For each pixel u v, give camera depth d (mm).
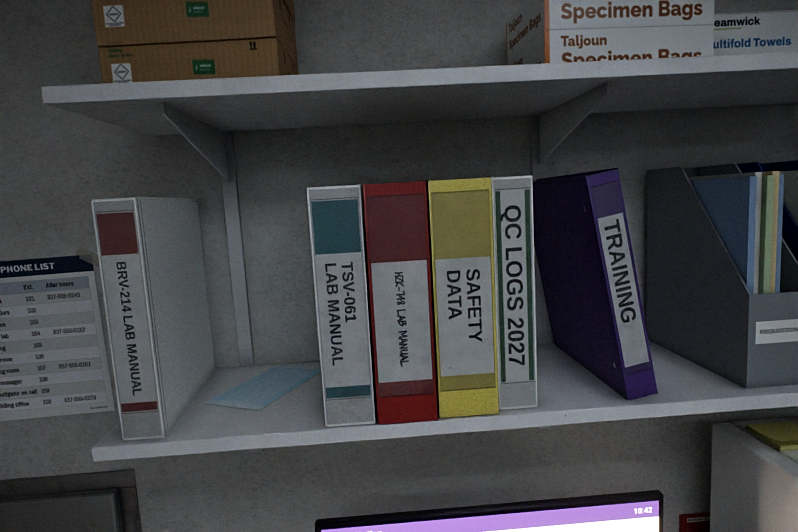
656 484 1006
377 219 613
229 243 891
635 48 695
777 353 689
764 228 675
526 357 661
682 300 823
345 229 617
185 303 764
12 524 919
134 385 632
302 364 909
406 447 968
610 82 639
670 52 700
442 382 648
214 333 922
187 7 665
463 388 651
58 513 921
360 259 622
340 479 969
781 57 616
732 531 870
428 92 636
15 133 861
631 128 917
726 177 726
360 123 857
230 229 889
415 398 644
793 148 938
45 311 899
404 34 876
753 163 808
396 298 626
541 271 911
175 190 887
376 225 614
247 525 970
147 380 633
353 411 646
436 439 970
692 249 789
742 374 699
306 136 888
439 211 621
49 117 861
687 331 815
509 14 881
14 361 907
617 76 609
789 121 931
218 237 901
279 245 909
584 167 921
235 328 923
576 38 686
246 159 887
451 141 902
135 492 946
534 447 983
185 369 741
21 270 888
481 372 649
